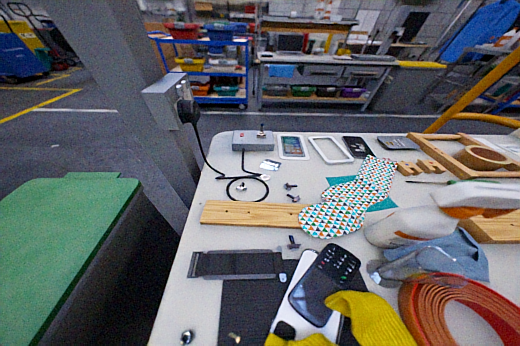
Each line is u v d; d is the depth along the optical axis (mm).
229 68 2010
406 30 3553
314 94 2428
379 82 2130
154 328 238
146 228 541
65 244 332
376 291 278
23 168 1395
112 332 413
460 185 196
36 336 245
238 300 261
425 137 631
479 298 252
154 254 601
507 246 342
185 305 258
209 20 5745
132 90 302
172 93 306
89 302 344
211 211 364
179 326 240
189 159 508
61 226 359
